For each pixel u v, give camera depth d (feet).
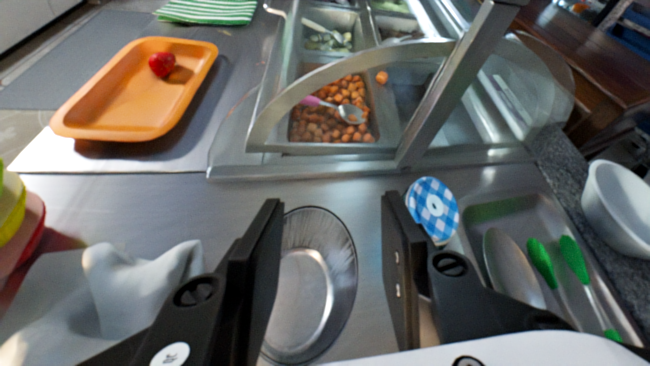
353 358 0.615
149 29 1.376
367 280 0.751
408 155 0.986
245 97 1.180
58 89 3.527
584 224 1.038
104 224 0.703
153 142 0.920
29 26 3.779
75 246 0.650
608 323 0.734
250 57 1.396
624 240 0.902
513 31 3.479
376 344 0.644
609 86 2.460
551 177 1.199
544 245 0.943
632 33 5.468
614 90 2.419
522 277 0.818
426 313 0.183
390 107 1.363
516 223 0.990
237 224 0.787
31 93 3.377
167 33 1.386
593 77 2.547
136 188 0.794
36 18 3.873
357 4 2.212
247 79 1.268
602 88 2.444
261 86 1.140
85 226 0.688
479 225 0.952
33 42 4.044
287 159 0.996
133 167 0.839
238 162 0.941
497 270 0.830
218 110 1.092
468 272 0.189
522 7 3.798
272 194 0.882
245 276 0.192
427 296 0.188
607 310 0.787
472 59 0.723
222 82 1.216
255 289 0.197
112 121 0.935
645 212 1.046
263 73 1.326
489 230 0.899
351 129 1.257
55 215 0.688
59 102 3.387
